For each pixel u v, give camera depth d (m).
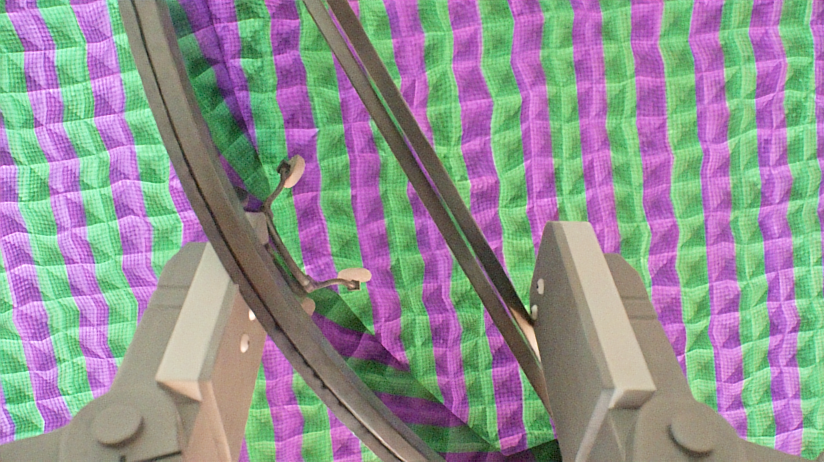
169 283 0.093
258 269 0.088
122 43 0.128
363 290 0.137
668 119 0.133
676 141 0.134
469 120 0.132
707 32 0.131
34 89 0.129
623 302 0.095
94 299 0.136
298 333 0.090
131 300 0.136
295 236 0.135
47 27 0.127
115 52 0.128
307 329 0.090
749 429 0.144
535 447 0.142
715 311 0.140
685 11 0.130
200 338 0.080
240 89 0.130
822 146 0.135
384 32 0.129
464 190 0.134
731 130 0.134
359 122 0.132
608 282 0.092
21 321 0.136
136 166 0.132
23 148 0.131
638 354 0.081
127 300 0.136
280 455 0.142
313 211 0.134
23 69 0.129
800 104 0.133
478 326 0.139
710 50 0.131
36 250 0.134
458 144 0.133
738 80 0.132
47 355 0.138
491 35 0.130
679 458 0.069
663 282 0.138
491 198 0.135
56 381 0.139
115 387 0.078
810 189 0.136
